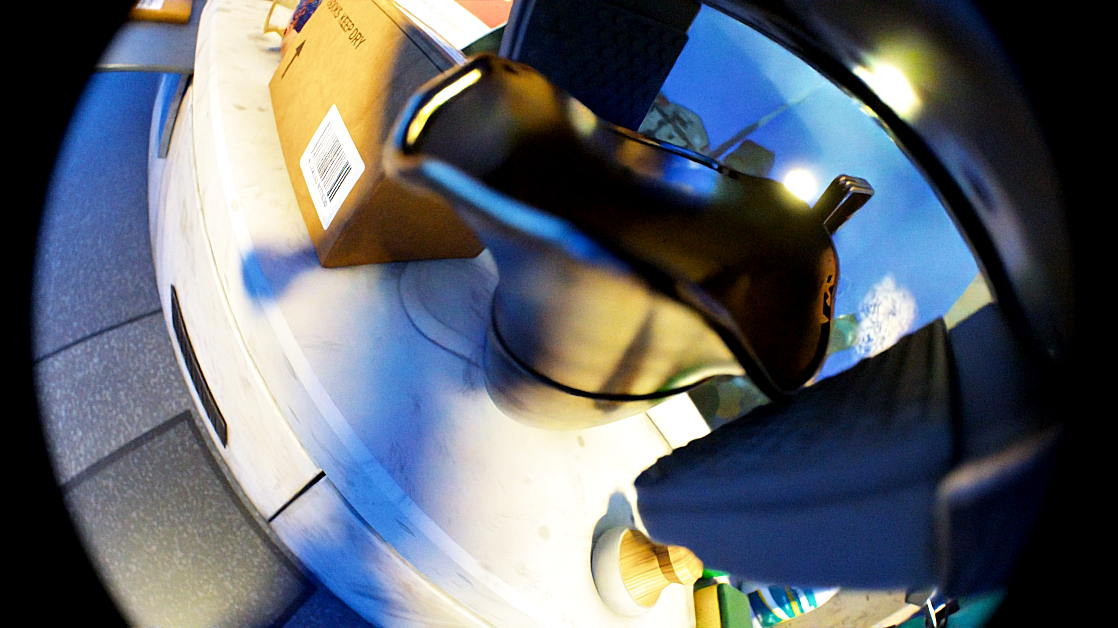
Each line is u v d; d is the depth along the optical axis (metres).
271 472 0.276
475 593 0.110
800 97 1.207
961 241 0.621
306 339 0.105
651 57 0.055
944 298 0.617
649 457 0.318
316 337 0.109
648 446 0.334
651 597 0.137
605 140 0.068
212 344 0.246
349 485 0.109
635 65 0.056
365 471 0.101
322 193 0.120
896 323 0.812
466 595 0.114
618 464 0.256
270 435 0.236
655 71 0.059
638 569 0.143
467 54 0.875
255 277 0.096
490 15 0.277
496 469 0.152
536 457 0.182
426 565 0.113
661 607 0.167
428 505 0.109
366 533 0.221
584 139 0.059
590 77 0.057
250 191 0.103
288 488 0.268
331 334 0.117
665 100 1.093
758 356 0.067
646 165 0.080
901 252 1.030
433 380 0.154
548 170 0.057
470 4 0.275
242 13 0.109
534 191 0.058
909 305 0.794
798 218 0.079
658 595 0.143
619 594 0.132
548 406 0.077
